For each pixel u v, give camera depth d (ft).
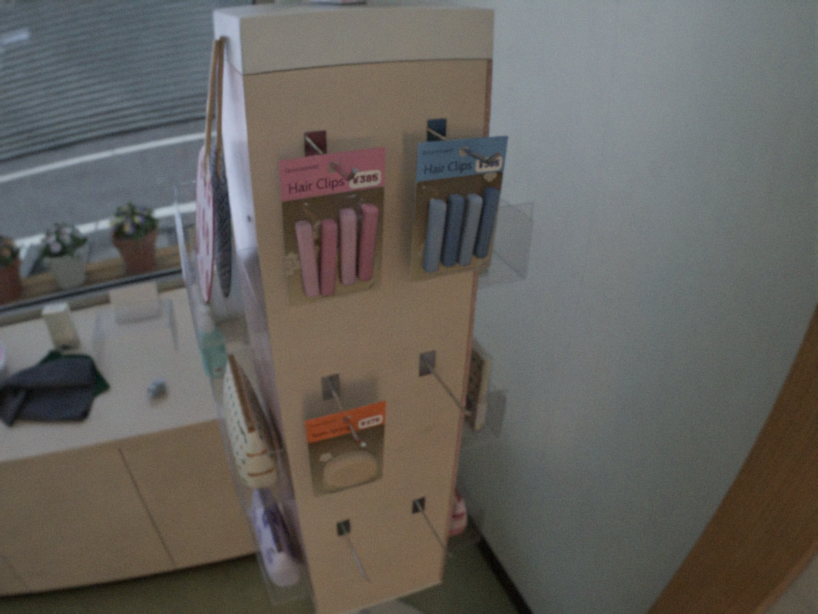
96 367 4.094
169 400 3.818
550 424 3.515
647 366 2.567
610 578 3.067
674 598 2.024
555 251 3.134
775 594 1.517
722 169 1.909
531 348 3.582
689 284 2.216
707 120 1.916
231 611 4.354
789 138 1.569
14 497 3.441
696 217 2.101
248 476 2.075
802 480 1.387
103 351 4.278
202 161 1.771
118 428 3.554
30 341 4.367
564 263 3.076
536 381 3.594
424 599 4.519
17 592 3.922
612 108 2.425
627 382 2.732
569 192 2.896
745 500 1.634
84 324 4.600
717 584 1.772
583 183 2.769
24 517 3.561
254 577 4.678
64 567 3.964
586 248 2.863
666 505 2.536
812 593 1.622
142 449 3.664
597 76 2.458
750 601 1.595
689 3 1.804
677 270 2.270
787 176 1.620
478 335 4.264
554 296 3.232
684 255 2.213
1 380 3.815
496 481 4.419
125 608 4.247
